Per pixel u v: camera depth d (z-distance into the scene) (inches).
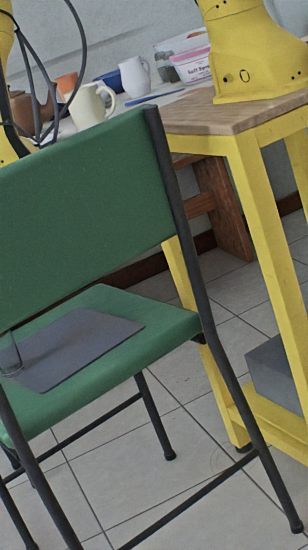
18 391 46.83
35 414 43.48
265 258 44.72
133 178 42.36
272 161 113.89
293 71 45.53
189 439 68.90
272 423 56.87
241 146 41.82
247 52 46.15
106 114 63.99
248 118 41.73
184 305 59.48
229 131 41.59
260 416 58.30
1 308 39.31
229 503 58.48
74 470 70.03
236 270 102.59
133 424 74.53
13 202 38.25
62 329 53.52
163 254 110.58
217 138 43.25
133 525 59.66
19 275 39.50
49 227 39.89
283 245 44.47
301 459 53.53
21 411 44.18
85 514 63.01
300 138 60.66
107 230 42.17
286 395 56.58
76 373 46.61
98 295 57.85
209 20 48.28
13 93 71.37
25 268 39.62
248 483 60.07
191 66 69.64
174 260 57.09
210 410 72.37
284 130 43.13
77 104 62.87
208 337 48.38
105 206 41.70
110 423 76.11
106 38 100.33
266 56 45.28
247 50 46.16
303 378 47.41
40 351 51.17
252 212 43.56
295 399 55.53
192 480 62.92
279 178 115.03
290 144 61.13
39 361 49.69
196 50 70.21
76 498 65.65
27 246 39.37
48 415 43.66
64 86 82.77
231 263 105.50
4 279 39.02
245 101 46.72
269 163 113.79
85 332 51.70
